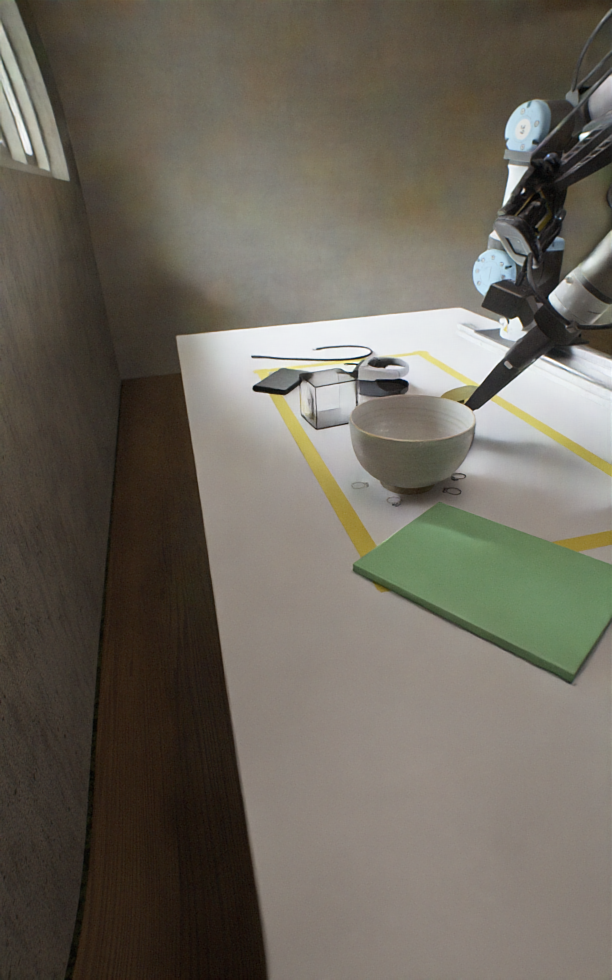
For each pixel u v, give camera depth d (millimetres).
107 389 2767
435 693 444
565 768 382
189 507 2142
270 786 382
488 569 563
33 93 2407
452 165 3519
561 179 728
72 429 1673
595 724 411
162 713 1308
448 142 3446
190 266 3419
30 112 2395
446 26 3169
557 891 318
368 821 358
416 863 333
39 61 2463
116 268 3317
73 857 969
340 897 319
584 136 800
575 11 3336
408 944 299
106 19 2802
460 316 1608
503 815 356
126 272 3342
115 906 954
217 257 3434
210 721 1282
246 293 3581
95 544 1724
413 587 543
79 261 2483
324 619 524
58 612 1168
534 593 528
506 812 358
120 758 1207
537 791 369
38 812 841
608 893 319
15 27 2332
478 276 1110
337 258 3622
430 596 531
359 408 745
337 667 472
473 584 544
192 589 1703
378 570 569
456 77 3288
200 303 3538
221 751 1213
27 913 766
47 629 1068
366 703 439
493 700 436
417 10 3103
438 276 3854
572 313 667
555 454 805
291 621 524
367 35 3083
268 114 3131
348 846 344
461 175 3563
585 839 341
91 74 2863
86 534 1611
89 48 2825
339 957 295
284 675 467
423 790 374
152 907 949
